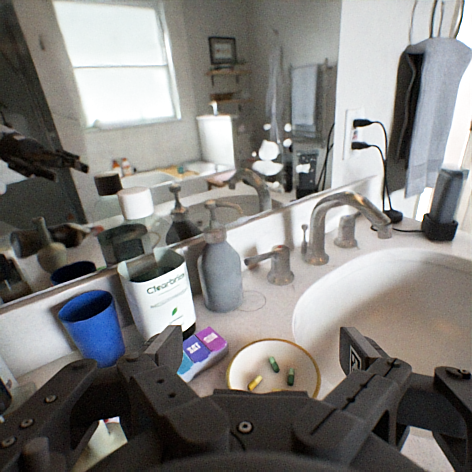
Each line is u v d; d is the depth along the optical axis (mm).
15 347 370
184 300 394
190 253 487
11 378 330
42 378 380
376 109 710
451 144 1507
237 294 466
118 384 106
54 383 95
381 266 634
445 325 607
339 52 575
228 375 334
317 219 547
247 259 478
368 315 653
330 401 77
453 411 94
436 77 705
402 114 789
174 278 371
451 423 95
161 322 379
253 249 574
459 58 738
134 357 110
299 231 643
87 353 365
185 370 344
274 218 582
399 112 777
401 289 652
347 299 622
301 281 534
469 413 80
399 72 719
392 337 612
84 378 98
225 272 435
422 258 612
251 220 558
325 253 597
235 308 473
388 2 615
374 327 636
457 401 86
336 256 604
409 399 99
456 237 637
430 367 543
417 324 630
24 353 378
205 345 379
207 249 439
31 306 366
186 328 411
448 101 773
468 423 81
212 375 364
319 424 65
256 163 527
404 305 656
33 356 386
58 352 405
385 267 636
